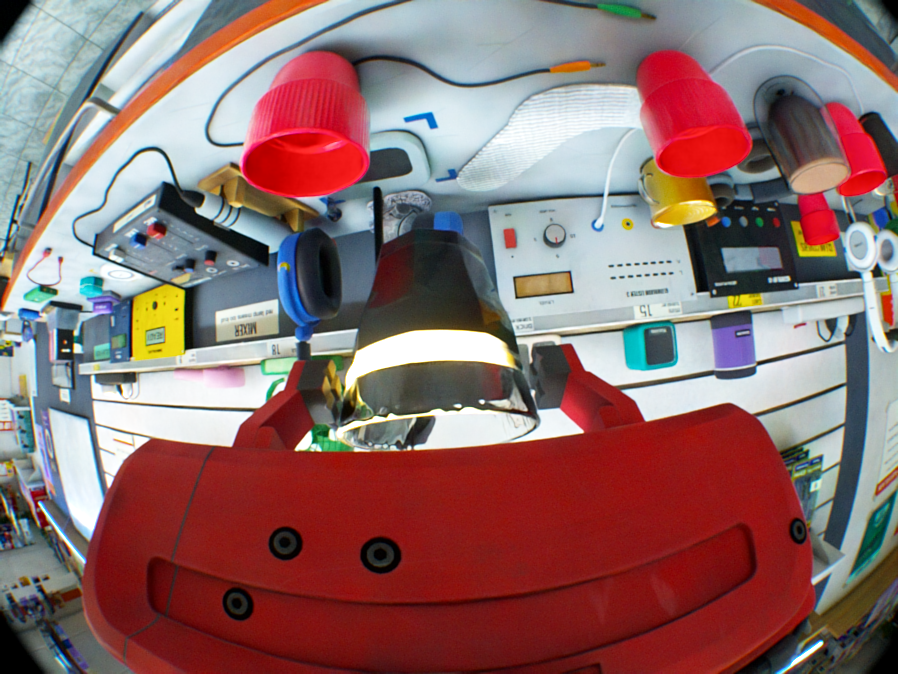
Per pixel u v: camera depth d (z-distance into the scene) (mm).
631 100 241
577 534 62
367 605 52
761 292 392
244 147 156
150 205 268
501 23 169
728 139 185
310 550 59
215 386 561
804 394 474
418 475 75
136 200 275
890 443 361
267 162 199
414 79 224
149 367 581
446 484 73
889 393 386
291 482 72
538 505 68
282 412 104
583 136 314
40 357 1066
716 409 85
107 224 292
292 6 131
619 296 433
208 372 561
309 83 151
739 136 169
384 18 157
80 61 364
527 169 387
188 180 283
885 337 205
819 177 158
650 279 427
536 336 474
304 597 52
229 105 201
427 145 324
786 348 492
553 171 393
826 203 306
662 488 67
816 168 148
